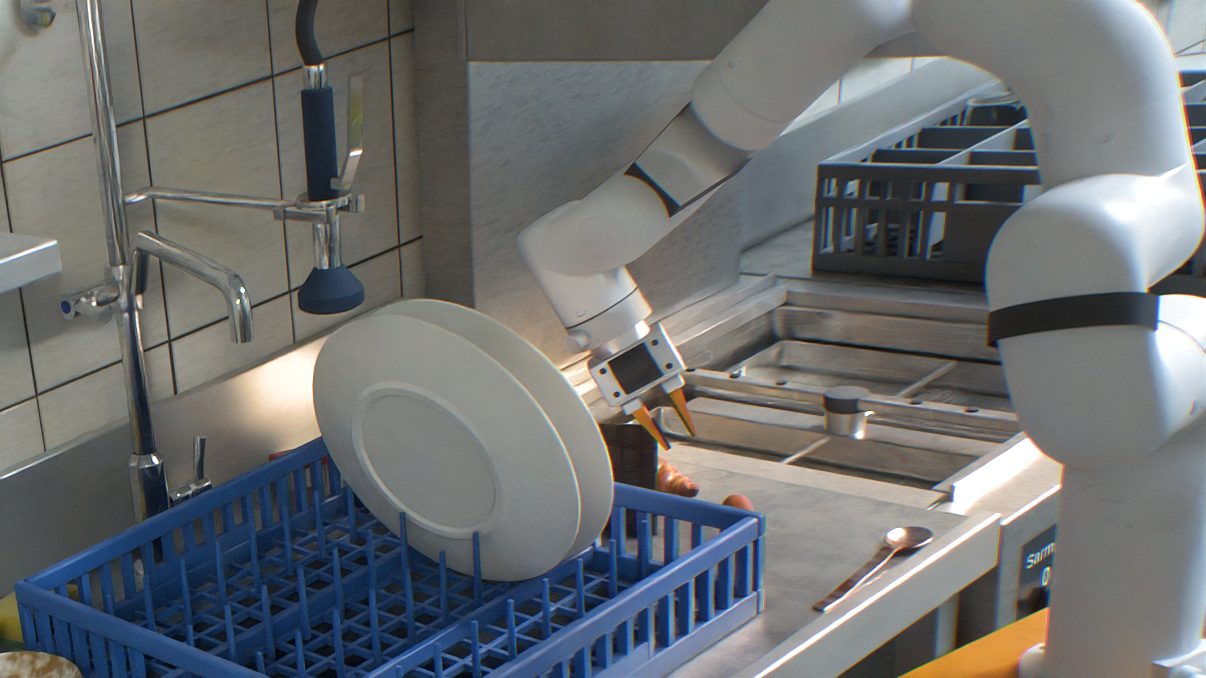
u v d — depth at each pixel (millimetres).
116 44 1834
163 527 1812
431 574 1791
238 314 1522
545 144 2184
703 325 2388
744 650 1590
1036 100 1321
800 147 2686
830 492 1861
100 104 1718
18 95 1768
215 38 1920
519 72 2119
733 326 2410
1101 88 1290
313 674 1645
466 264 2161
